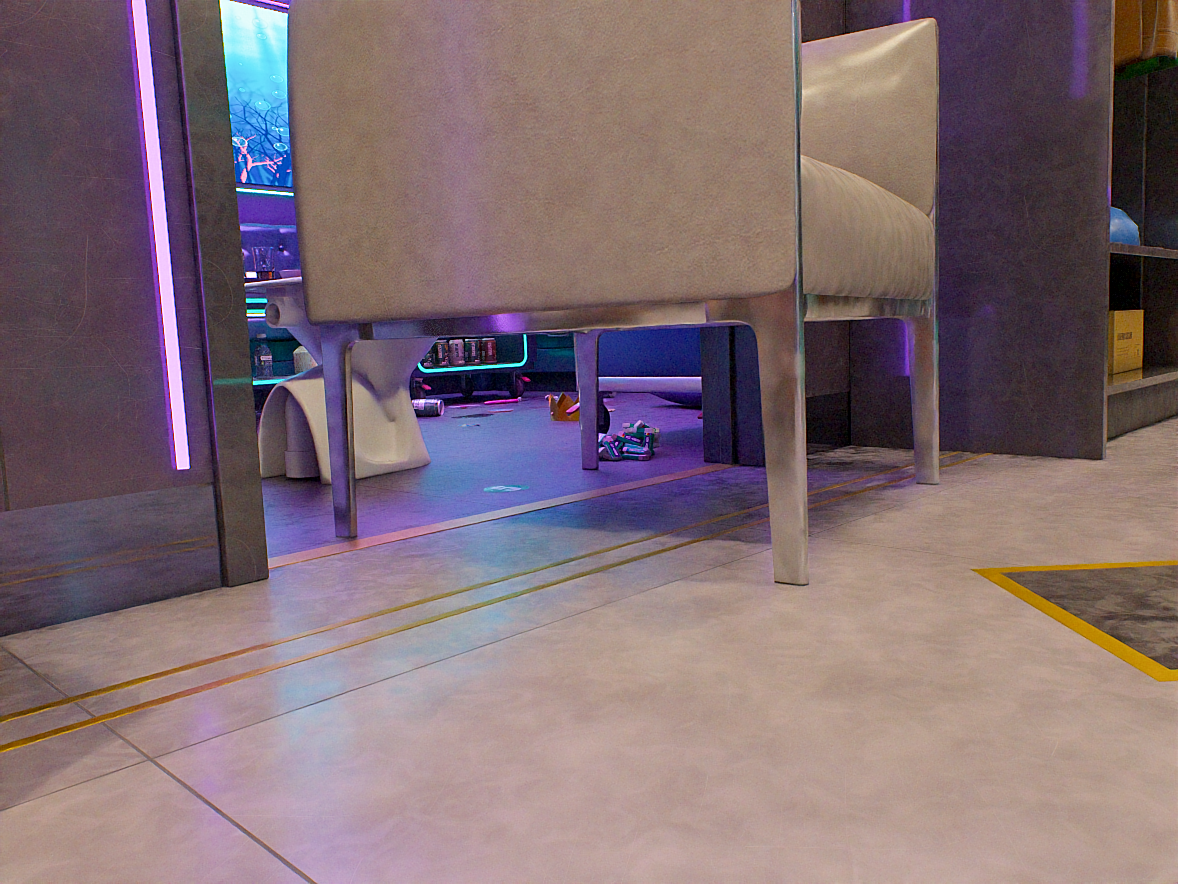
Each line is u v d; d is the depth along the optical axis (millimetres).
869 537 1146
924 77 1412
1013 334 1761
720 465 1809
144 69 951
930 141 1423
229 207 1020
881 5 1873
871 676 693
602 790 537
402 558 1146
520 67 1024
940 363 1866
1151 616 800
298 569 1113
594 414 1821
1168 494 1333
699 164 932
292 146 1225
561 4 990
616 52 962
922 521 1225
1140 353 2393
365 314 1195
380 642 824
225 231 1018
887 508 1321
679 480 1656
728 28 902
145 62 952
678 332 2114
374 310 1185
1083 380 1684
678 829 492
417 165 1115
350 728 641
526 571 1050
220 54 1006
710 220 933
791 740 591
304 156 1214
